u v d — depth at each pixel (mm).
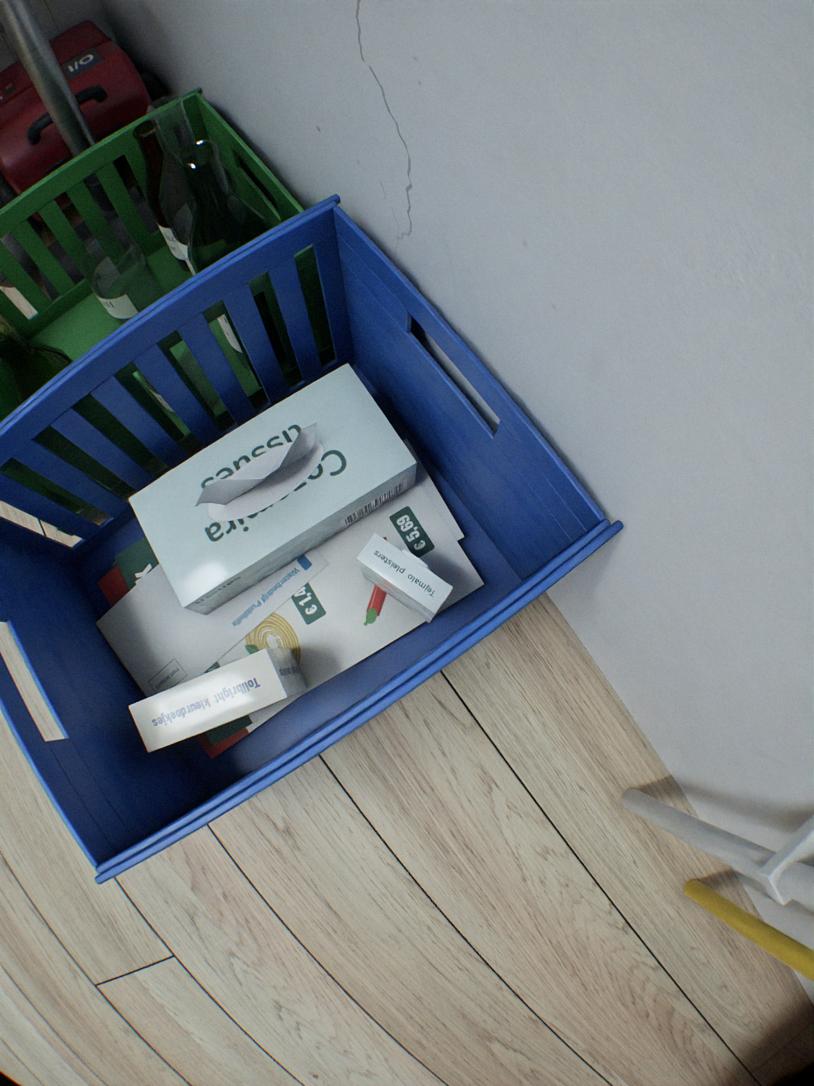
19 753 566
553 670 592
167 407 610
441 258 365
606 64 152
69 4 633
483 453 466
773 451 204
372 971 515
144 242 668
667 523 315
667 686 446
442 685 590
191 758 557
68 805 319
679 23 115
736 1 93
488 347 390
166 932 521
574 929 524
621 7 126
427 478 601
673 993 493
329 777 569
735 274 171
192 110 529
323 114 361
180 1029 486
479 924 529
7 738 569
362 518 590
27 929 509
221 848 549
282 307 479
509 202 262
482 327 379
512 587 597
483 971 514
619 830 551
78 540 625
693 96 133
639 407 277
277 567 563
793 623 246
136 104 603
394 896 538
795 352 166
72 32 607
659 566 352
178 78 609
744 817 427
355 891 540
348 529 588
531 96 195
